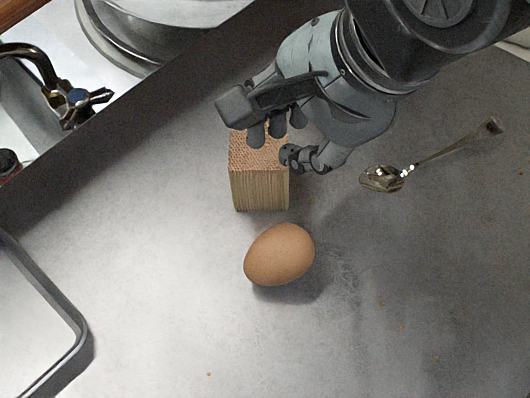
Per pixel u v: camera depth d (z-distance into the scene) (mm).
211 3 977
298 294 541
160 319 535
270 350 520
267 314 534
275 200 564
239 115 358
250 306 538
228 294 543
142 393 507
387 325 526
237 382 509
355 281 545
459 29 284
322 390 504
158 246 566
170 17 966
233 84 644
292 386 506
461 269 546
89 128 626
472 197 578
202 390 507
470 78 639
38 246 569
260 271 518
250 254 524
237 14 688
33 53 675
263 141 493
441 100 628
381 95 370
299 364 514
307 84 386
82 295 547
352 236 564
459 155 598
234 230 570
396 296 538
